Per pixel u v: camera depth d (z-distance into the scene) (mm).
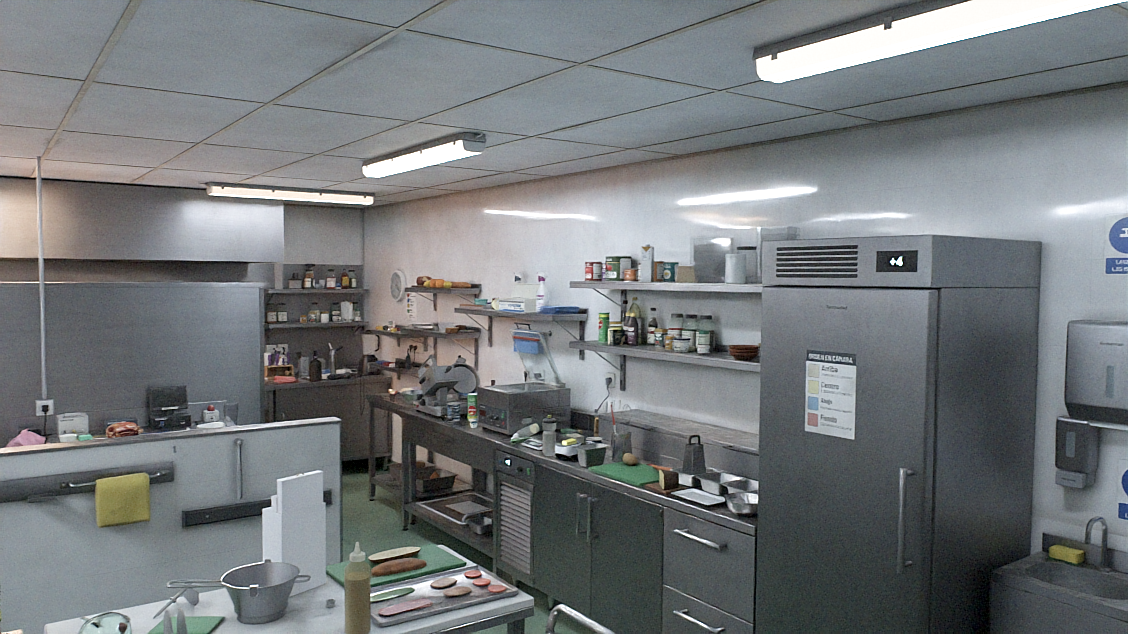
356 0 2036
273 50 2496
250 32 2312
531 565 4615
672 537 3661
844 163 3721
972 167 3245
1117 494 2855
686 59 2562
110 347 5096
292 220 7932
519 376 5998
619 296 5045
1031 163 3064
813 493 3010
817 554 3002
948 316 2691
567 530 4317
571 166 5064
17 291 4806
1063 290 2983
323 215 8104
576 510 4144
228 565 3494
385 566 2618
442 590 2516
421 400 5777
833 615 2951
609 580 4037
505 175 5542
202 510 3400
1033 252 3000
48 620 3122
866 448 2826
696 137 3960
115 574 3247
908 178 3468
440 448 5516
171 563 3364
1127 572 2825
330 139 4126
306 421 3711
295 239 7956
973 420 2810
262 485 3561
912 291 2675
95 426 5044
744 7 2057
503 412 5043
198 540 3420
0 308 4762
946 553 2747
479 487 6398
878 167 3582
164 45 2450
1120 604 2555
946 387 2703
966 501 2807
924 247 2641
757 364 3769
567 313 5248
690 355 4126
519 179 5764
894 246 2727
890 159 3534
